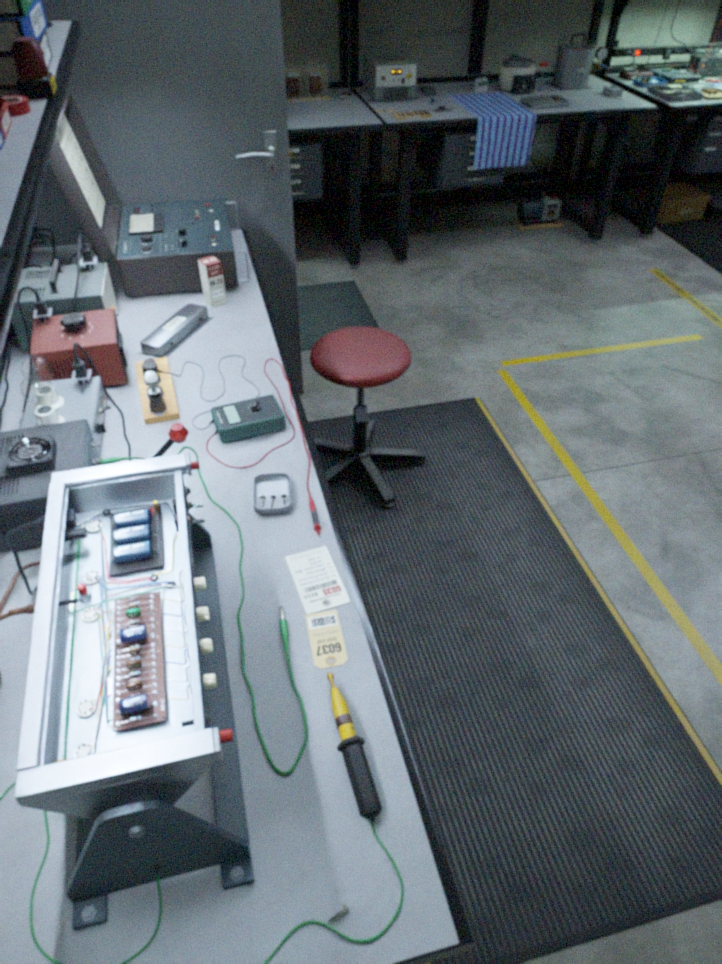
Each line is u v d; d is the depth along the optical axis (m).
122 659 0.882
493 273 3.946
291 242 2.568
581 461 2.728
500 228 4.423
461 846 1.660
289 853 0.903
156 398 1.551
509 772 1.794
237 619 1.172
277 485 1.418
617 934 1.532
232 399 1.649
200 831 0.803
